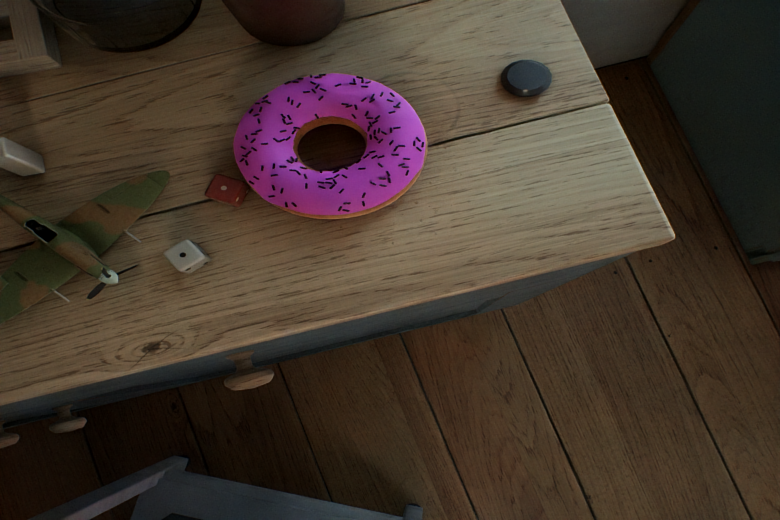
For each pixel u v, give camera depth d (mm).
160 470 1134
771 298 1263
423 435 1260
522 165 465
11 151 443
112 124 484
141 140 481
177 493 1122
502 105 472
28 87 491
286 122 444
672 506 1221
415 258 460
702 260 1279
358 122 445
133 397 1203
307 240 465
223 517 1113
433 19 483
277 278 462
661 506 1222
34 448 1293
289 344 632
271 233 467
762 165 1103
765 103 1028
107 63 491
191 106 483
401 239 462
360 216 466
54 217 477
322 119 453
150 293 465
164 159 479
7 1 477
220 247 467
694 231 1287
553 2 480
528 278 504
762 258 1223
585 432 1246
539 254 456
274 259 464
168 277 466
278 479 1262
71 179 480
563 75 472
